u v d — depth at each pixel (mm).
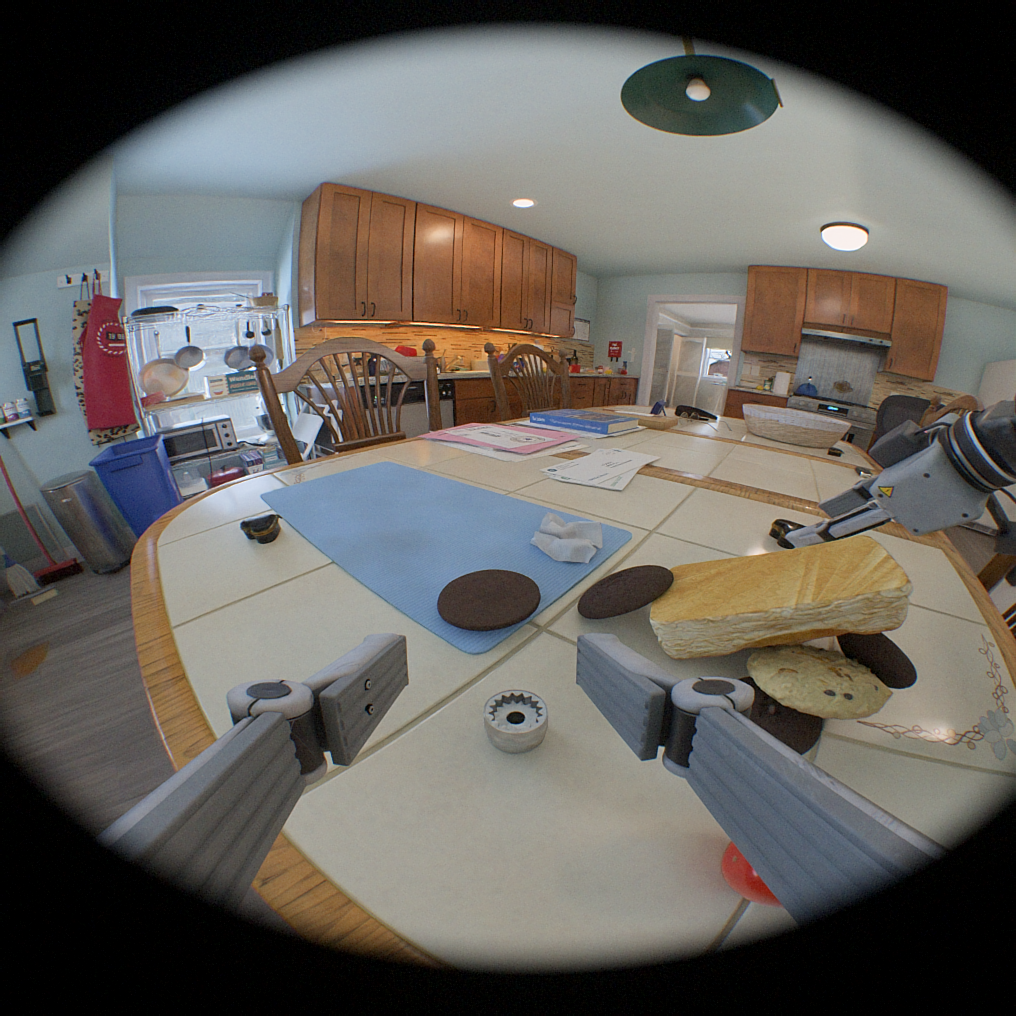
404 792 107
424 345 904
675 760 50
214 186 732
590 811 101
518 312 2475
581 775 122
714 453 746
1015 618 208
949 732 91
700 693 56
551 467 581
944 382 1809
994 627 162
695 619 175
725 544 350
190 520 364
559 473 551
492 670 196
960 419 124
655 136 701
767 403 2561
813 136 434
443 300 1964
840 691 117
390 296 1698
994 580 291
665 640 189
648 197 1322
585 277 3281
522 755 135
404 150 829
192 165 502
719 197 1172
